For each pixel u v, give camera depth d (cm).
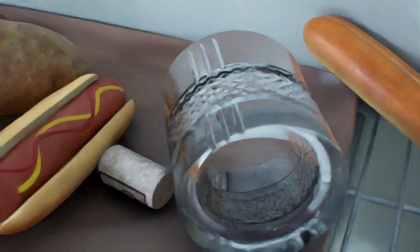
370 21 45.4
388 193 51.1
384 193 51.2
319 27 43.1
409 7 43.8
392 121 40.7
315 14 46.6
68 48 39.4
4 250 28.8
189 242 30.9
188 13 50.2
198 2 49.5
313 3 46.3
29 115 32.0
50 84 38.6
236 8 48.6
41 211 28.1
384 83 40.5
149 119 40.9
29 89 37.8
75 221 31.3
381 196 51.5
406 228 51.9
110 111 36.7
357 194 36.3
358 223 53.4
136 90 44.2
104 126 35.1
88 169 32.1
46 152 30.4
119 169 32.5
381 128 48.8
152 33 48.5
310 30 43.5
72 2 53.4
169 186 32.7
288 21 47.6
